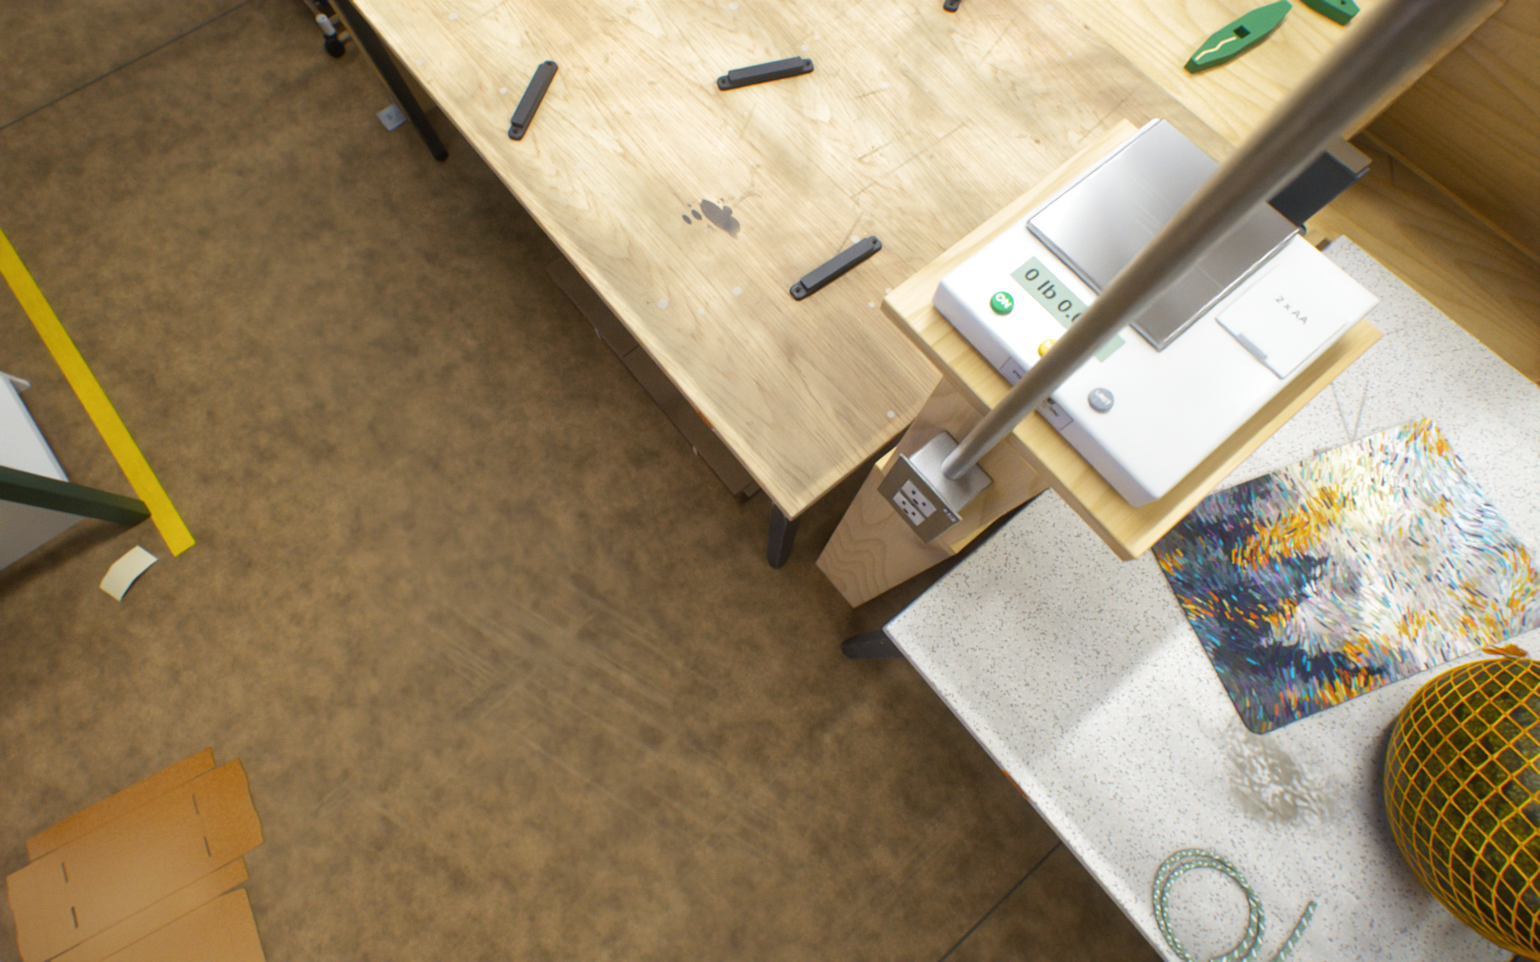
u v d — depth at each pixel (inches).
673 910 52.81
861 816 54.61
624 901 52.98
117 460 62.87
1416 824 23.03
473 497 61.89
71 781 55.50
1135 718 26.99
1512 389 30.76
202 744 56.20
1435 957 24.80
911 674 57.60
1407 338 31.47
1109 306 11.30
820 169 34.09
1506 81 28.18
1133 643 27.78
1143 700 27.18
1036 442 18.58
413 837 54.25
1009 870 53.51
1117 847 25.74
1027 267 18.44
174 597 59.48
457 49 36.24
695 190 33.77
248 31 76.64
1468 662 27.56
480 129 34.82
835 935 52.32
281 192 70.87
